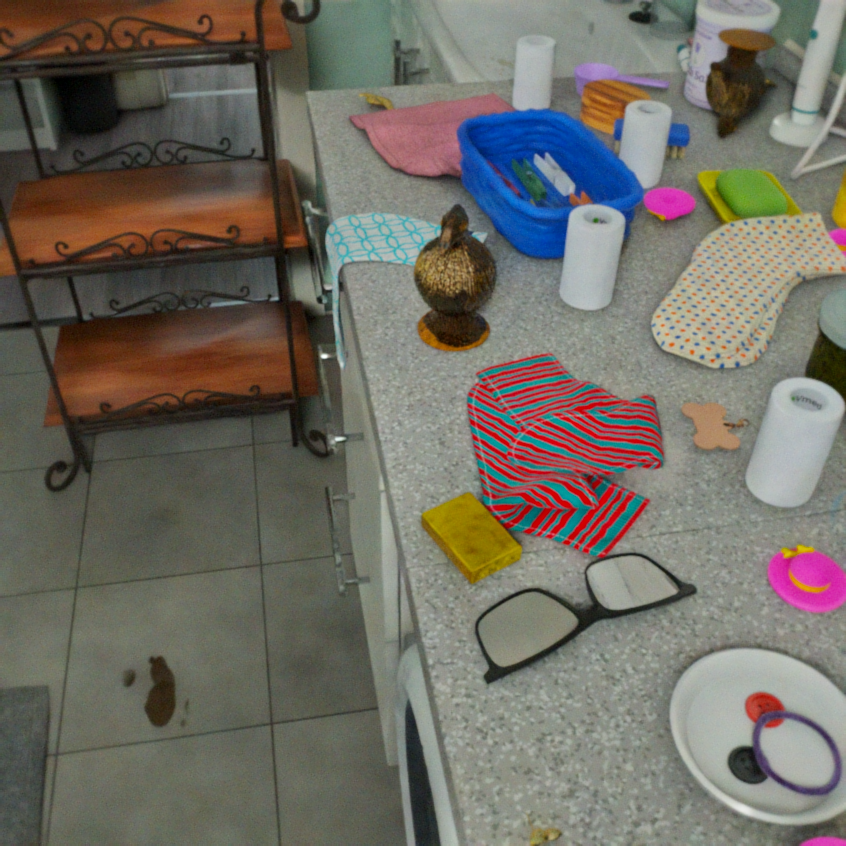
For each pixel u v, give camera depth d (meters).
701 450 0.653
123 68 1.414
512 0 1.831
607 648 0.528
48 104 2.979
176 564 1.730
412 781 1.026
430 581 0.563
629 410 0.665
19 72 1.389
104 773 1.417
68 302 2.369
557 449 0.642
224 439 1.989
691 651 0.527
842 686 0.510
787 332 0.761
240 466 1.928
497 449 0.647
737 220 0.891
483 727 0.490
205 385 1.907
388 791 1.403
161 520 1.812
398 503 0.611
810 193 0.944
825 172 0.981
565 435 0.651
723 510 0.609
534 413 0.669
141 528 1.795
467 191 0.935
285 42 1.449
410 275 0.817
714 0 1.066
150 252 1.634
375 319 0.766
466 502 0.594
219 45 1.416
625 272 0.825
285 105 1.968
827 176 0.974
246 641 1.604
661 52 1.353
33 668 1.555
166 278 2.457
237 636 1.611
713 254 0.819
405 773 1.032
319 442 1.986
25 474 1.901
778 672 0.505
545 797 0.461
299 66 1.920
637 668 0.518
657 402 0.691
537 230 0.810
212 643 1.600
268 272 2.484
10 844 1.323
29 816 1.355
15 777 1.400
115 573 1.711
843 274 0.829
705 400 0.694
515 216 0.822
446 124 1.023
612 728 0.490
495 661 0.515
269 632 1.619
